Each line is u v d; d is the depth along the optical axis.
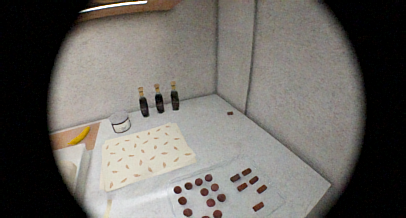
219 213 0.365
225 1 0.762
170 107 0.980
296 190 0.431
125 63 0.767
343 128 0.384
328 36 0.361
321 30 0.376
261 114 0.787
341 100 0.378
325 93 0.431
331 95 0.411
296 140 0.597
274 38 0.577
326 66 0.403
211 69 1.062
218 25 0.906
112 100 0.823
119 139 0.670
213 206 0.398
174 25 0.796
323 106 0.449
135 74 0.827
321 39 0.388
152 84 0.910
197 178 0.481
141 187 0.457
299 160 0.556
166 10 0.729
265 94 0.726
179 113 0.912
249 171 0.510
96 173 0.479
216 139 0.702
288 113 0.615
